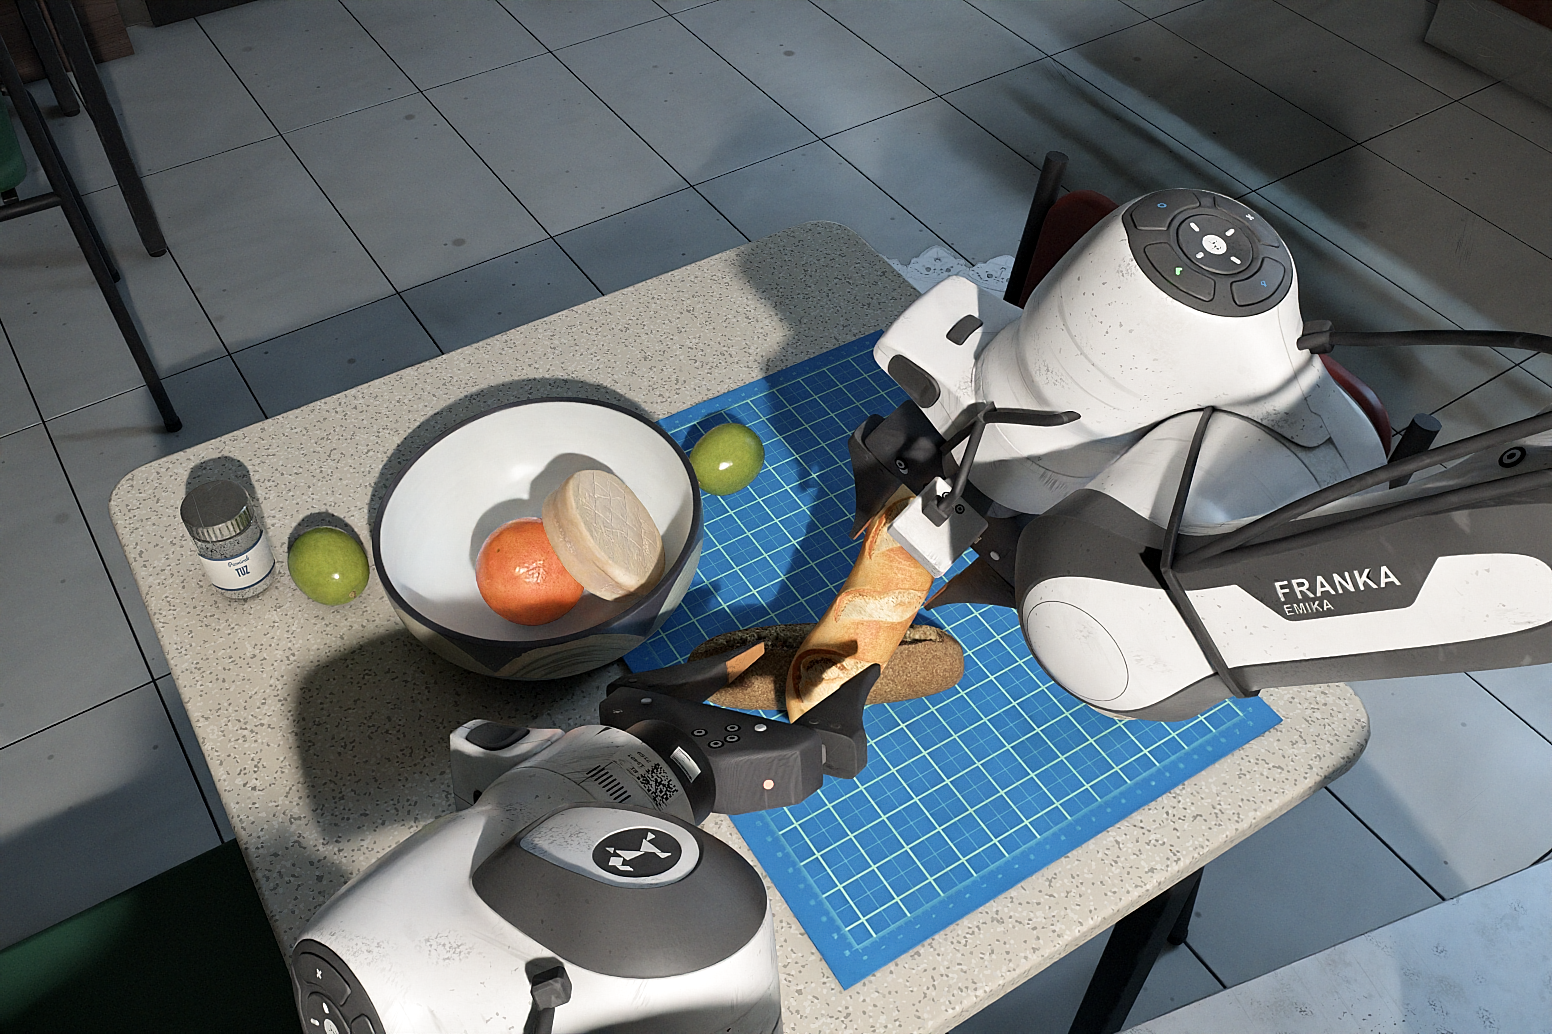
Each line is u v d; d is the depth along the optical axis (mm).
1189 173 2675
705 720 684
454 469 1022
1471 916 940
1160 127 2785
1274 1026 887
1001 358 635
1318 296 2422
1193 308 530
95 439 2156
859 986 804
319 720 926
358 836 867
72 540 2014
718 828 873
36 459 2125
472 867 521
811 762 665
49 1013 1076
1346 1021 890
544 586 922
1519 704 1840
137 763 1760
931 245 2512
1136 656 519
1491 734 1807
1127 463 562
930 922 828
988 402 639
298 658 960
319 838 866
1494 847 1695
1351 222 2571
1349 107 2842
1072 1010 1553
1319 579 456
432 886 509
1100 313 554
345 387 2241
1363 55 2984
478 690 943
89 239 1946
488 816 552
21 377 2251
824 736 680
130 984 1092
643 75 2903
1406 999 900
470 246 2499
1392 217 2583
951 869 852
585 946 467
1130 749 912
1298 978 909
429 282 2427
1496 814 1727
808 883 844
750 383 1151
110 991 1088
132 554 1023
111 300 2006
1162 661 515
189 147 2707
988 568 772
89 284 2416
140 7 3082
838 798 885
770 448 1099
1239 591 480
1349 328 2363
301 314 2365
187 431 2169
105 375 2256
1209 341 537
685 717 688
